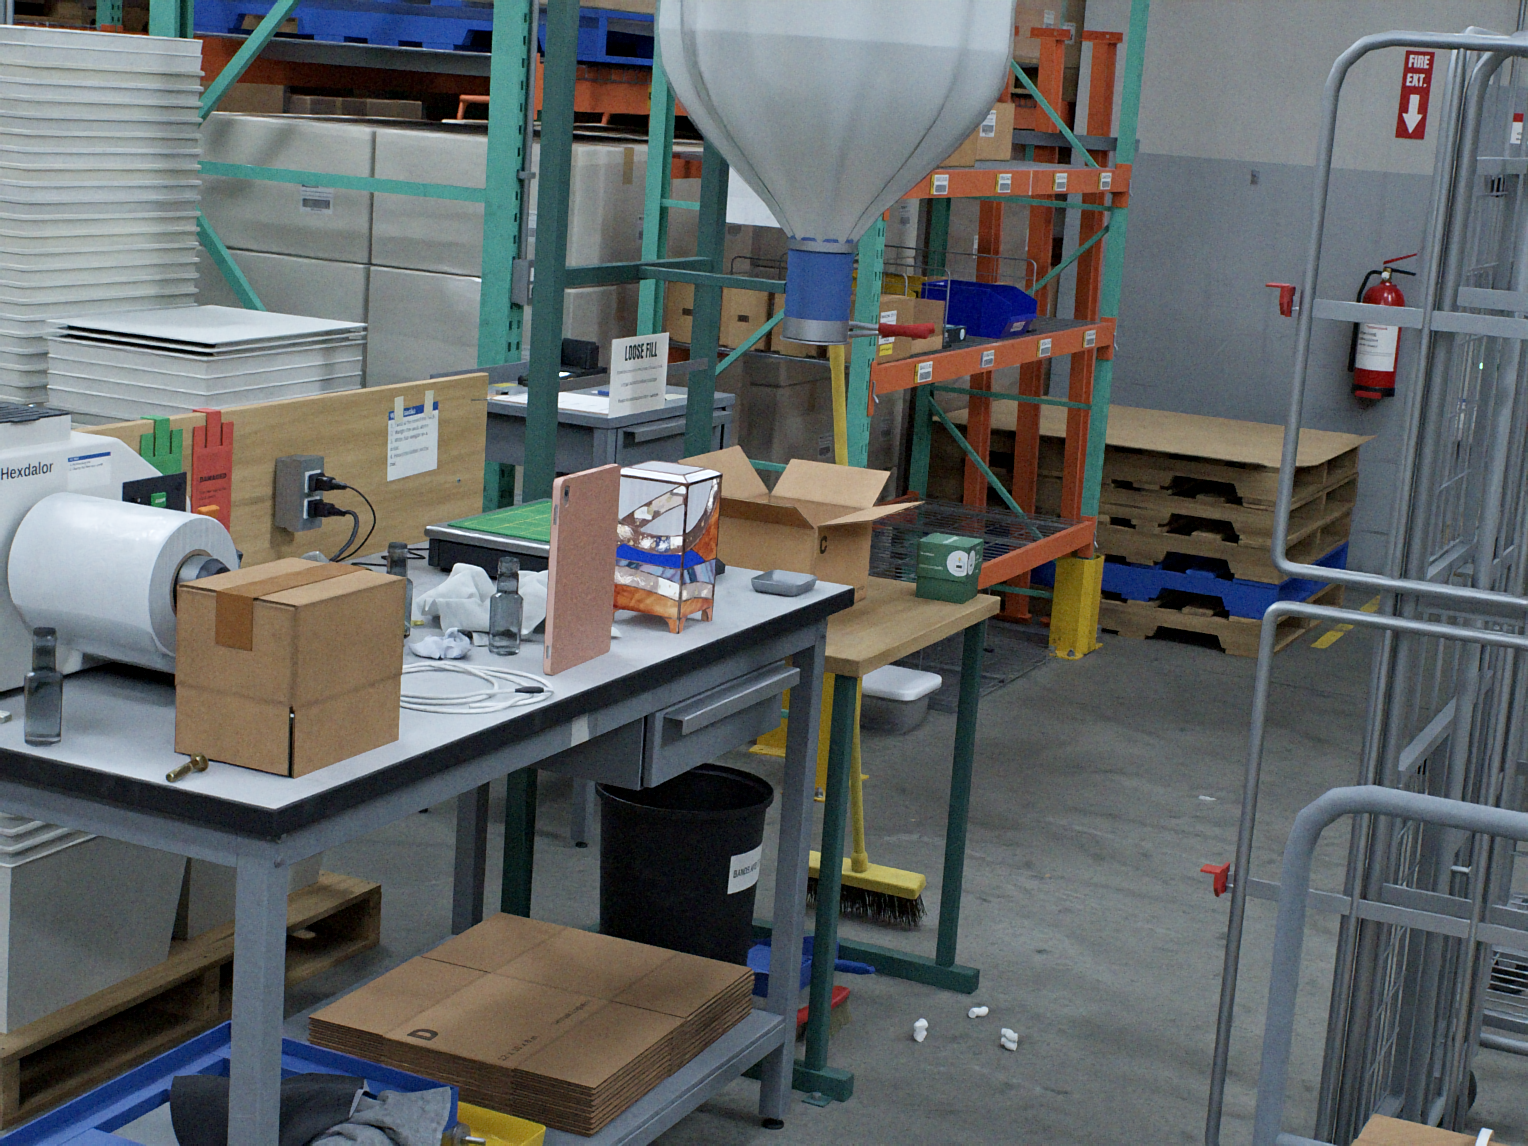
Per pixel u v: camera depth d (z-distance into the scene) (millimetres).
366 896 4636
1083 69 9112
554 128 4086
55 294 4279
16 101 4154
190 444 3392
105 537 2767
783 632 3632
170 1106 3161
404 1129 3034
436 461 3963
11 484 2816
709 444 4760
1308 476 8060
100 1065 4024
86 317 4271
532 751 3064
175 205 4529
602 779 3406
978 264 7703
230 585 2668
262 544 3576
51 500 2839
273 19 5992
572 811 5357
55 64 4187
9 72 4152
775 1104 3985
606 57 5895
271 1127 2662
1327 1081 3422
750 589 3782
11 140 4172
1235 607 7731
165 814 2632
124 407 4158
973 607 4454
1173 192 9035
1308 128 8791
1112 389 9247
